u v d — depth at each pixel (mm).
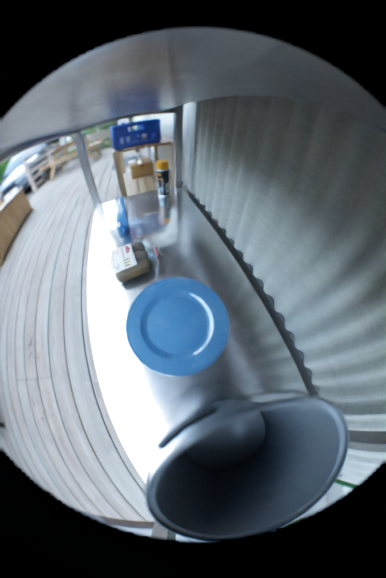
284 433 200
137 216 670
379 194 103
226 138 404
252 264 592
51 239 891
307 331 389
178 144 605
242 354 385
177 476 129
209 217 780
